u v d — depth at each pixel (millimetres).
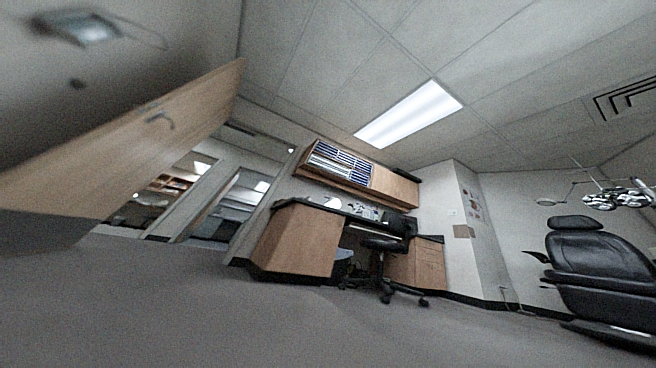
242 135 3102
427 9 1216
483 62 1456
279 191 1952
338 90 1928
